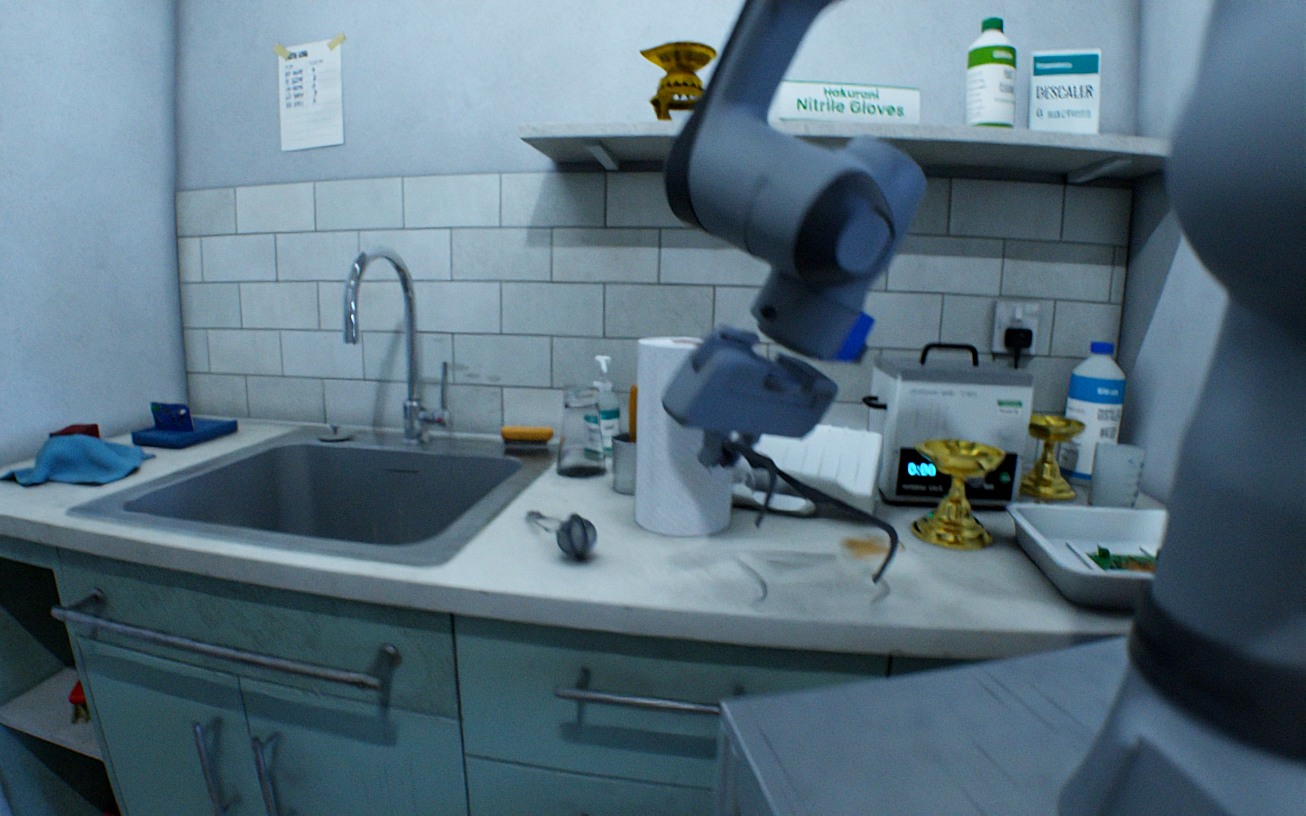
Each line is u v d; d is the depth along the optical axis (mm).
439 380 1253
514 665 665
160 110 1209
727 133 476
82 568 751
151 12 1145
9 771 897
